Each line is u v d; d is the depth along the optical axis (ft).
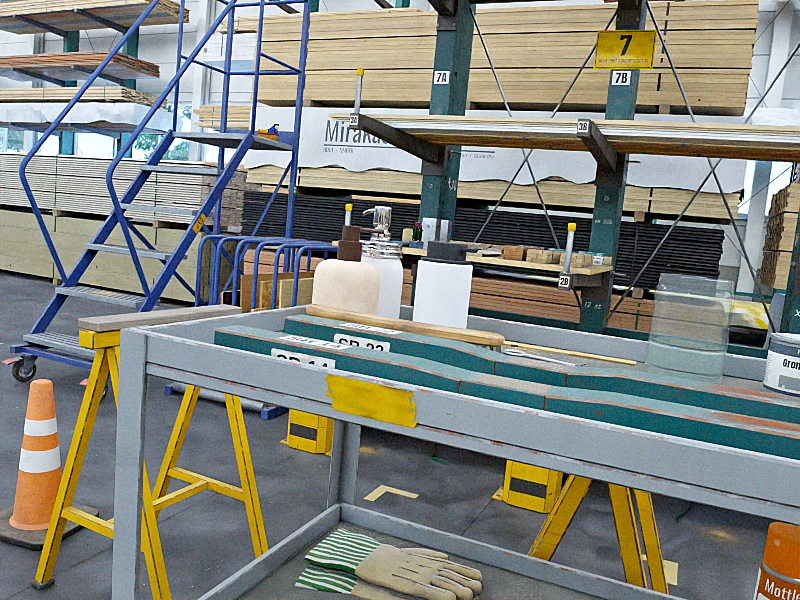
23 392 10.807
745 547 7.553
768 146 8.747
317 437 9.289
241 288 11.597
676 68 15.217
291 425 9.446
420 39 17.696
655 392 1.957
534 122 8.826
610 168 10.742
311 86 19.205
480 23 16.969
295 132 14.678
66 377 11.966
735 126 7.804
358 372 1.922
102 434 9.265
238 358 1.962
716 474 1.442
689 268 15.444
